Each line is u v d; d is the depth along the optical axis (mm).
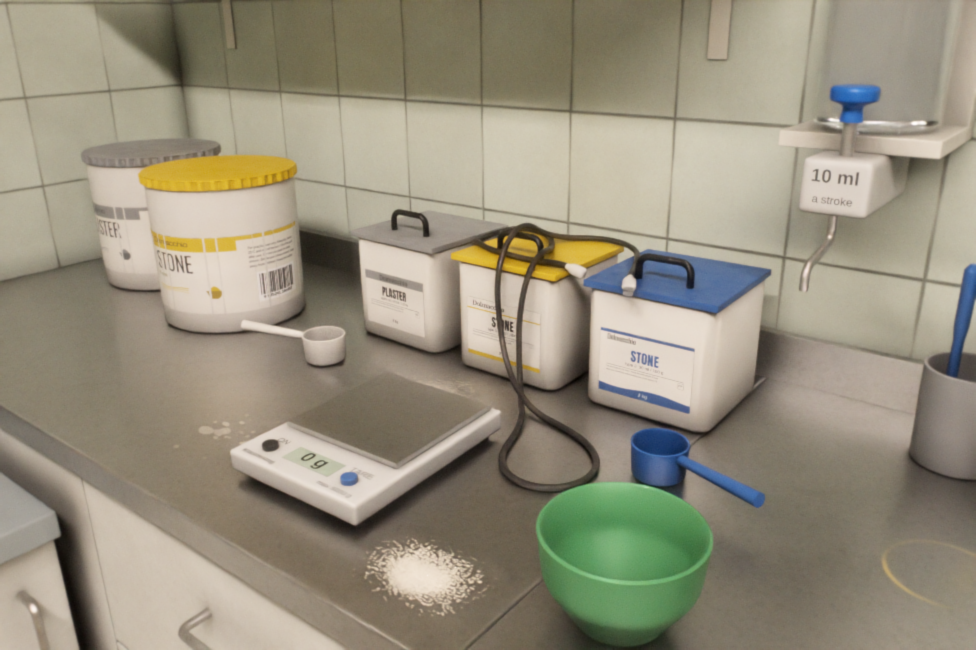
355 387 910
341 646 678
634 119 1032
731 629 598
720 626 602
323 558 683
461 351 1099
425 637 595
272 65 1428
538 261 936
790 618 608
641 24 991
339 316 1233
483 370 1033
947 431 775
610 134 1059
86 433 896
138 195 1303
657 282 885
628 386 907
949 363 789
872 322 922
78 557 1006
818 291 950
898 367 906
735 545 692
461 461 829
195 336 1164
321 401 962
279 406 951
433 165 1262
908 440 856
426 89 1228
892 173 752
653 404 894
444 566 671
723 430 882
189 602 840
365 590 645
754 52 918
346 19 1289
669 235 1047
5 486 984
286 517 740
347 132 1360
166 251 1148
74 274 1456
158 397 978
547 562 565
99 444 872
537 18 1077
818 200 729
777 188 945
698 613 615
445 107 1215
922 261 872
